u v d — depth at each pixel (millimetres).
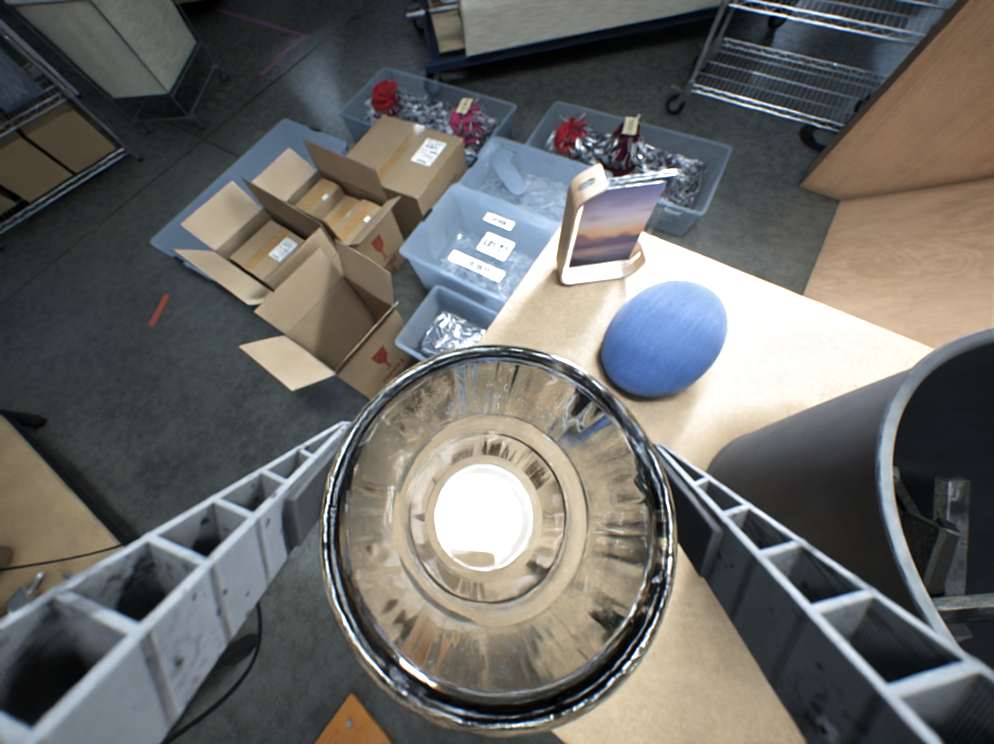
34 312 1756
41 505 1223
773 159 1750
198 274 1764
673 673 390
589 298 573
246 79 2365
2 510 1227
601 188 409
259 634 1024
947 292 1179
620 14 1851
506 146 1570
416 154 1527
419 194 1438
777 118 1852
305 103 2217
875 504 216
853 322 524
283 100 2246
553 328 558
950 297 1166
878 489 208
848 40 2037
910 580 190
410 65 2279
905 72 1221
